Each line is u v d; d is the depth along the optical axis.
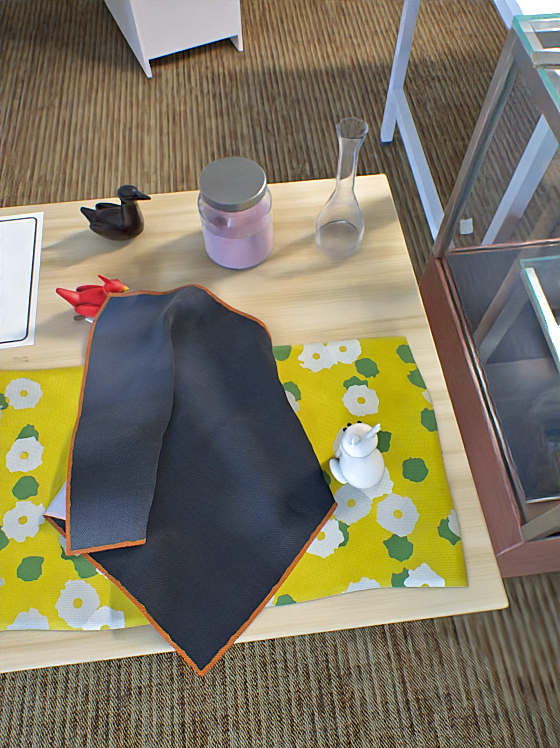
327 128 1.926
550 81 0.547
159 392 0.602
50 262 0.708
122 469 0.556
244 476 0.561
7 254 0.714
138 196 0.659
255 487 0.555
